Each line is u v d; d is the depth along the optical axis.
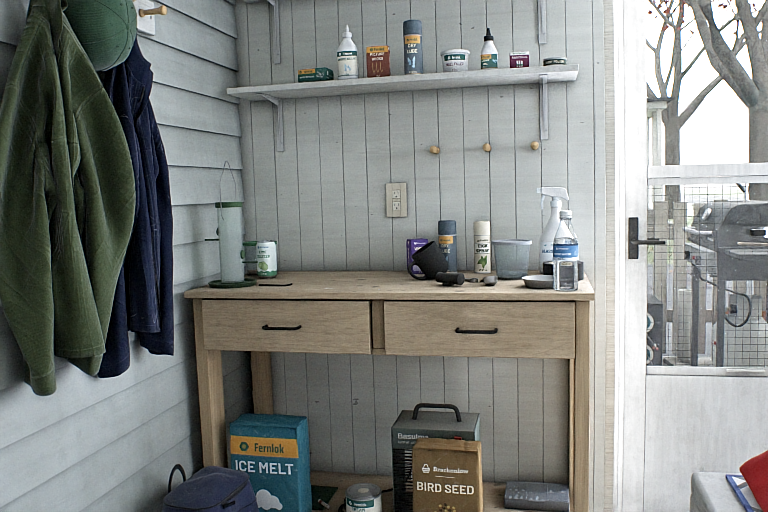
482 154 2.227
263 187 2.410
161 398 1.890
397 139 2.285
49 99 1.337
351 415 2.417
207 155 2.169
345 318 1.864
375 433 2.405
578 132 2.152
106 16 1.427
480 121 2.218
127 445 1.735
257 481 2.018
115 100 1.609
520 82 2.139
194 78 2.089
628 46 2.210
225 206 2.009
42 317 1.303
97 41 1.435
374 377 2.384
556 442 2.261
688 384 2.269
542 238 2.106
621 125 2.236
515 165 2.207
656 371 2.296
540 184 2.194
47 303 1.308
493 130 2.211
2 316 1.324
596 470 2.240
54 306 1.353
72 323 1.368
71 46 1.378
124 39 1.479
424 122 2.260
